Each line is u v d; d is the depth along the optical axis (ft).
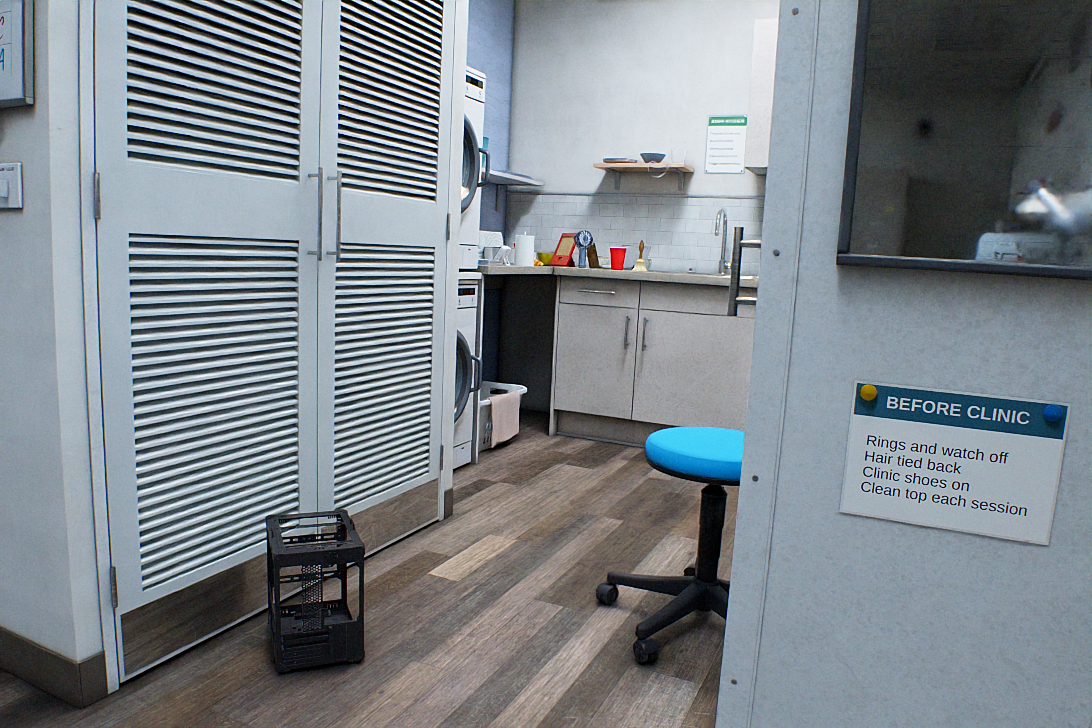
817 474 2.880
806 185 2.774
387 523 8.101
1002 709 2.693
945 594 2.735
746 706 3.105
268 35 5.922
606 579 7.182
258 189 5.995
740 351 12.063
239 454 6.133
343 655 5.786
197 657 5.778
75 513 4.873
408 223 7.870
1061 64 2.371
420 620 6.613
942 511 2.704
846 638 2.904
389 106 7.393
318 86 6.459
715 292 12.119
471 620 6.665
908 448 2.729
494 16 14.326
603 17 14.274
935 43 2.518
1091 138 2.362
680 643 6.434
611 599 7.088
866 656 2.879
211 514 5.931
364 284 7.349
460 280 10.684
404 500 8.348
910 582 2.782
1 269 4.807
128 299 5.059
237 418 6.126
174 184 5.285
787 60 2.748
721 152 13.658
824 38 2.686
